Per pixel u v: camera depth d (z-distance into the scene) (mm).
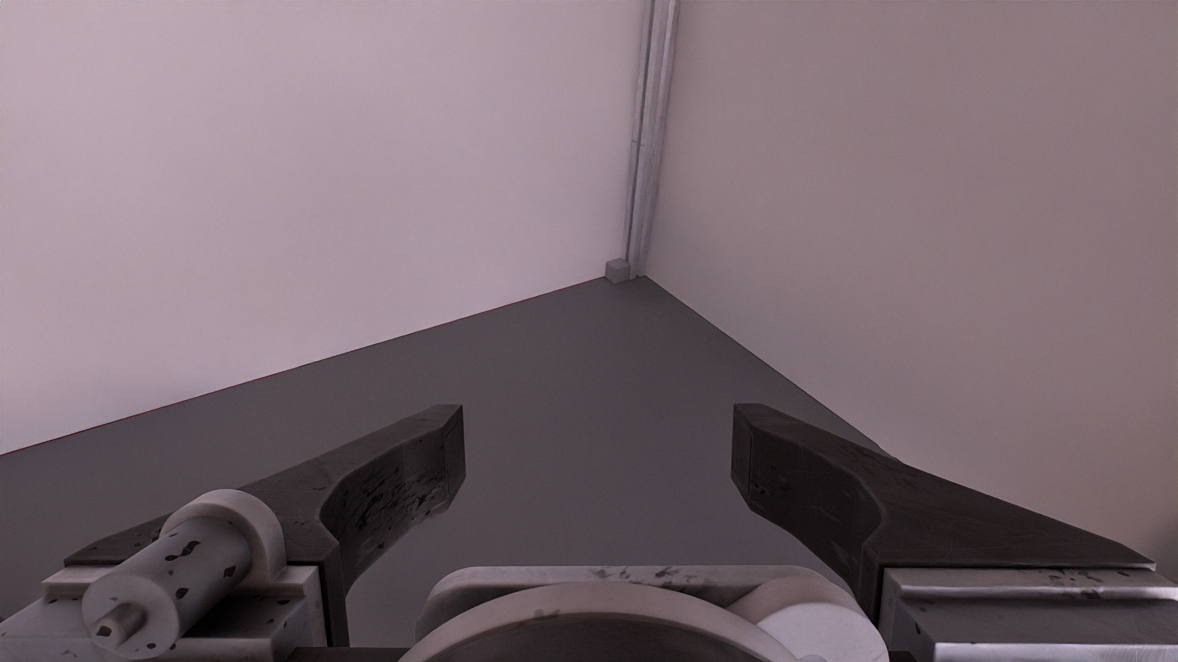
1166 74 352
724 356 789
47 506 527
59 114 457
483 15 608
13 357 535
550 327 834
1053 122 410
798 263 669
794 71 591
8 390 549
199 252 578
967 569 71
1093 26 375
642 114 804
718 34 668
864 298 602
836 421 681
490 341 795
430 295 785
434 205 707
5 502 529
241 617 66
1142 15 353
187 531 64
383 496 114
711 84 704
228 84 511
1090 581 68
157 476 563
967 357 522
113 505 531
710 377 745
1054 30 393
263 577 70
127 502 535
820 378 696
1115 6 362
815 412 693
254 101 530
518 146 729
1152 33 352
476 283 822
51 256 507
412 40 581
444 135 661
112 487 549
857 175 564
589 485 578
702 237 817
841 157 574
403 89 604
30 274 506
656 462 610
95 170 491
